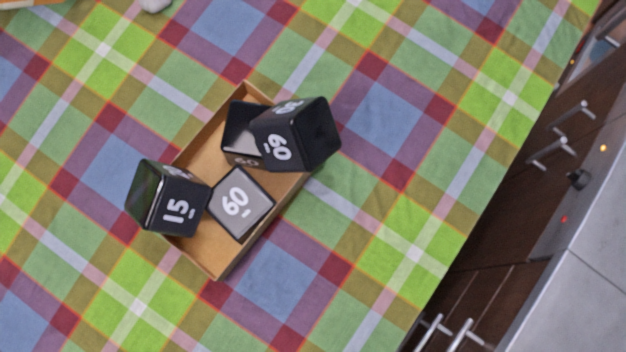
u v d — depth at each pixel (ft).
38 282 2.341
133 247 2.361
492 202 4.671
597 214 2.403
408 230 2.370
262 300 2.333
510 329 2.433
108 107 2.440
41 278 2.343
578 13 2.505
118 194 2.390
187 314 2.325
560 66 2.468
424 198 2.387
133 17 2.496
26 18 2.502
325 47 2.474
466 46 2.477
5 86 2.457
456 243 2.362
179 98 2.444
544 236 2.885
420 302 2.331
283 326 2.319
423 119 2.431
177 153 2.412
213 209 2.144
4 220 2.375
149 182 2.007
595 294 2.357
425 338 3.342
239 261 2.353
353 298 2.334
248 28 2.486
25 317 2.321
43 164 2.408
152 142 2.419
